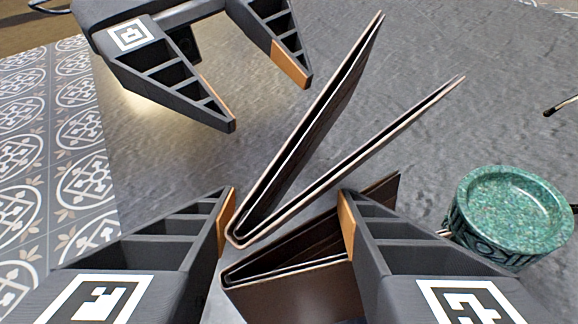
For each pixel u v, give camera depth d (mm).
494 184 190
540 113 318
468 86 360
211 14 221
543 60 375
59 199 322
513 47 400
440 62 398
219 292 236
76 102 445
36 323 63
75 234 290
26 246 288
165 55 186
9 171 362
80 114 423
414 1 524
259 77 427
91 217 301
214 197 131
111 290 71
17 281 264
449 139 309
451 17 472
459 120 325
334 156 313
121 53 167
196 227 109
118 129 388
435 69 390
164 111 402
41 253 280
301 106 374
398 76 389
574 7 520
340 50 448
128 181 326
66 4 3656
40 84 494
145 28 177
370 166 299
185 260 83
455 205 182
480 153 293
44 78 506
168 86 180
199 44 517
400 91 369
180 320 73
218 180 311
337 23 505
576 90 333
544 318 66
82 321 63
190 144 353
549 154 282
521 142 296
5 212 319
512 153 288
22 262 276
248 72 440
